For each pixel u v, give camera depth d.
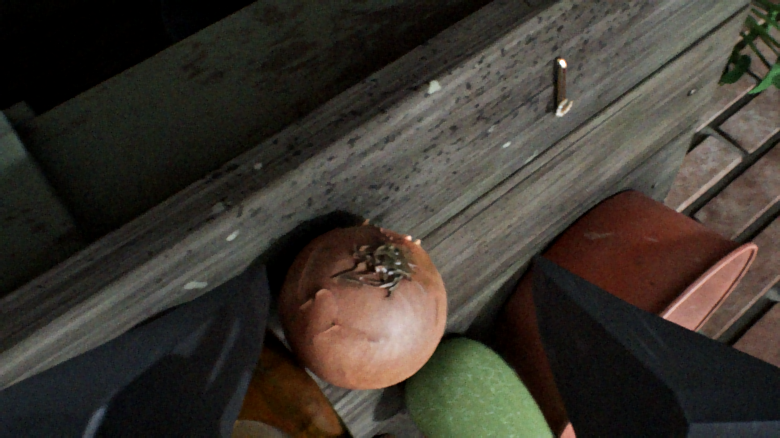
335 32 0.402
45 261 0.303
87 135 0.366
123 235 0.283
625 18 0.404
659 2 0.419
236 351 0.152
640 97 0.497
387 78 0.325
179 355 0.126
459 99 0.344
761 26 0.998
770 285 0.893
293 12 0.411
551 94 0.405
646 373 0.112
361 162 0.324
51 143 0.363
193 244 0.284
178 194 0.293
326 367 0.305
